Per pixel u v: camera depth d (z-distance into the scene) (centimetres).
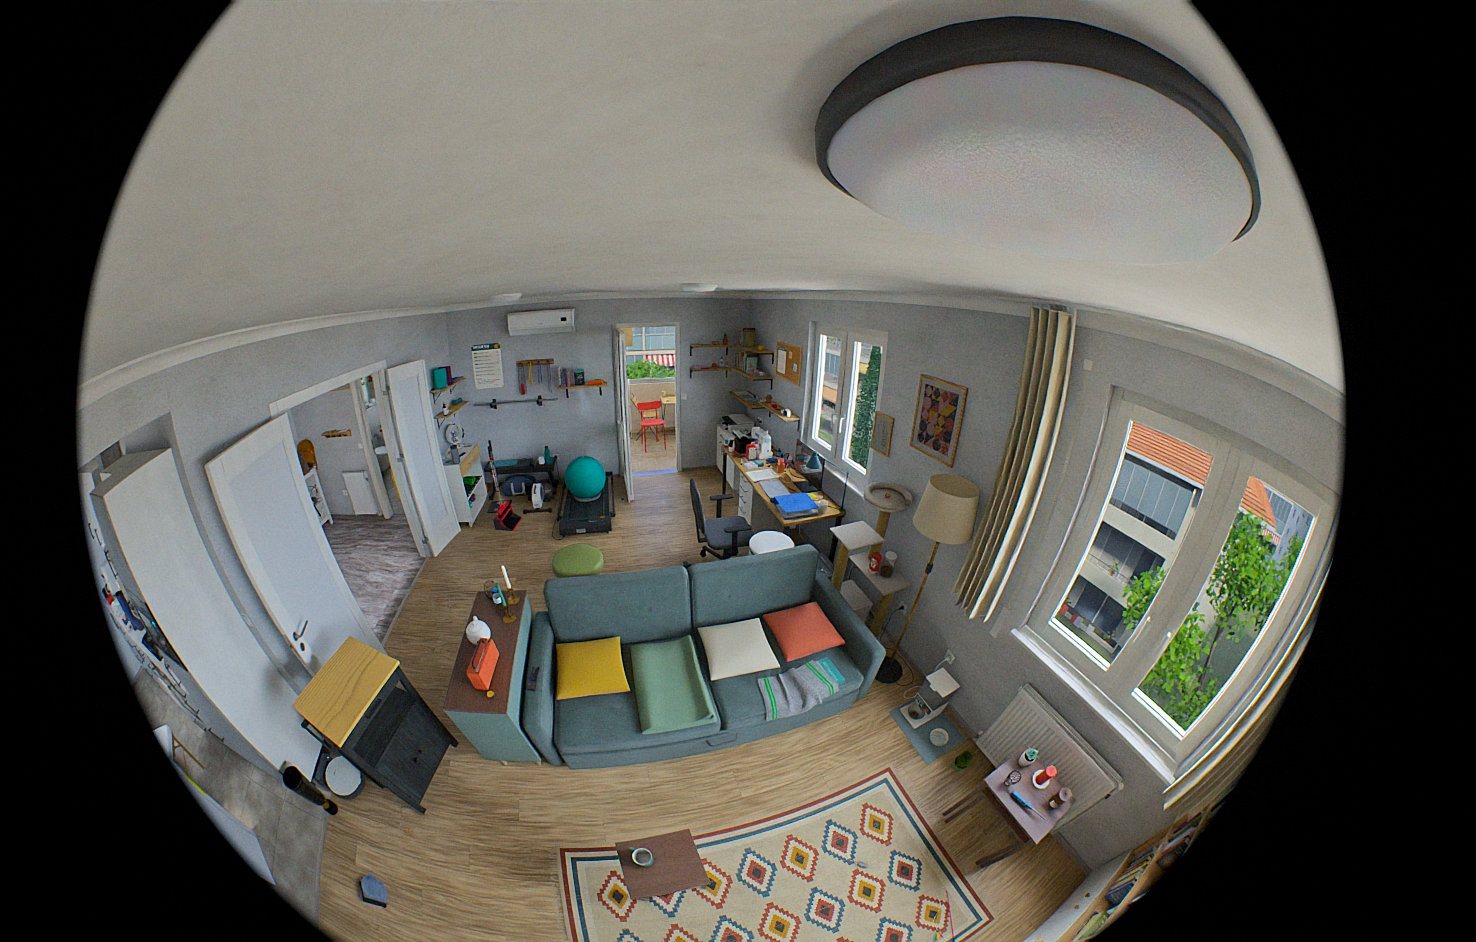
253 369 106.6
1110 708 75.0
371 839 58.0
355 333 218.6
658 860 87.3
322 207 25.1
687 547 386.5
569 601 201.7
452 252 76.7
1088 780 60.6
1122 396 100.3
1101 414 107.6
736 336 524.7
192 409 58.0
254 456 97.7
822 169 32.1
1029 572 143.9
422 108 16.5
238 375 93.8
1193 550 58.1
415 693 129.5
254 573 79.4
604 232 78.0
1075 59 6.1
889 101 16.8
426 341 356.9
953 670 186.5
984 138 14.6
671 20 13.3
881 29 12.1
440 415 382.8
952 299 188.0
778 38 14.8
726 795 147.4
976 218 27.9
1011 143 13.7
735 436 493.9
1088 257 28.1
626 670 193.7
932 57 11.7
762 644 203.5
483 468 482.9
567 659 184.8
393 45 8.6
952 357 197.6
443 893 50.3
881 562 260.2
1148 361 81.7
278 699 76.7
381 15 5.9
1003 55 8.8
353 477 342.3
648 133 29.3
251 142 7.2
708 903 82.2
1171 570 67.5
